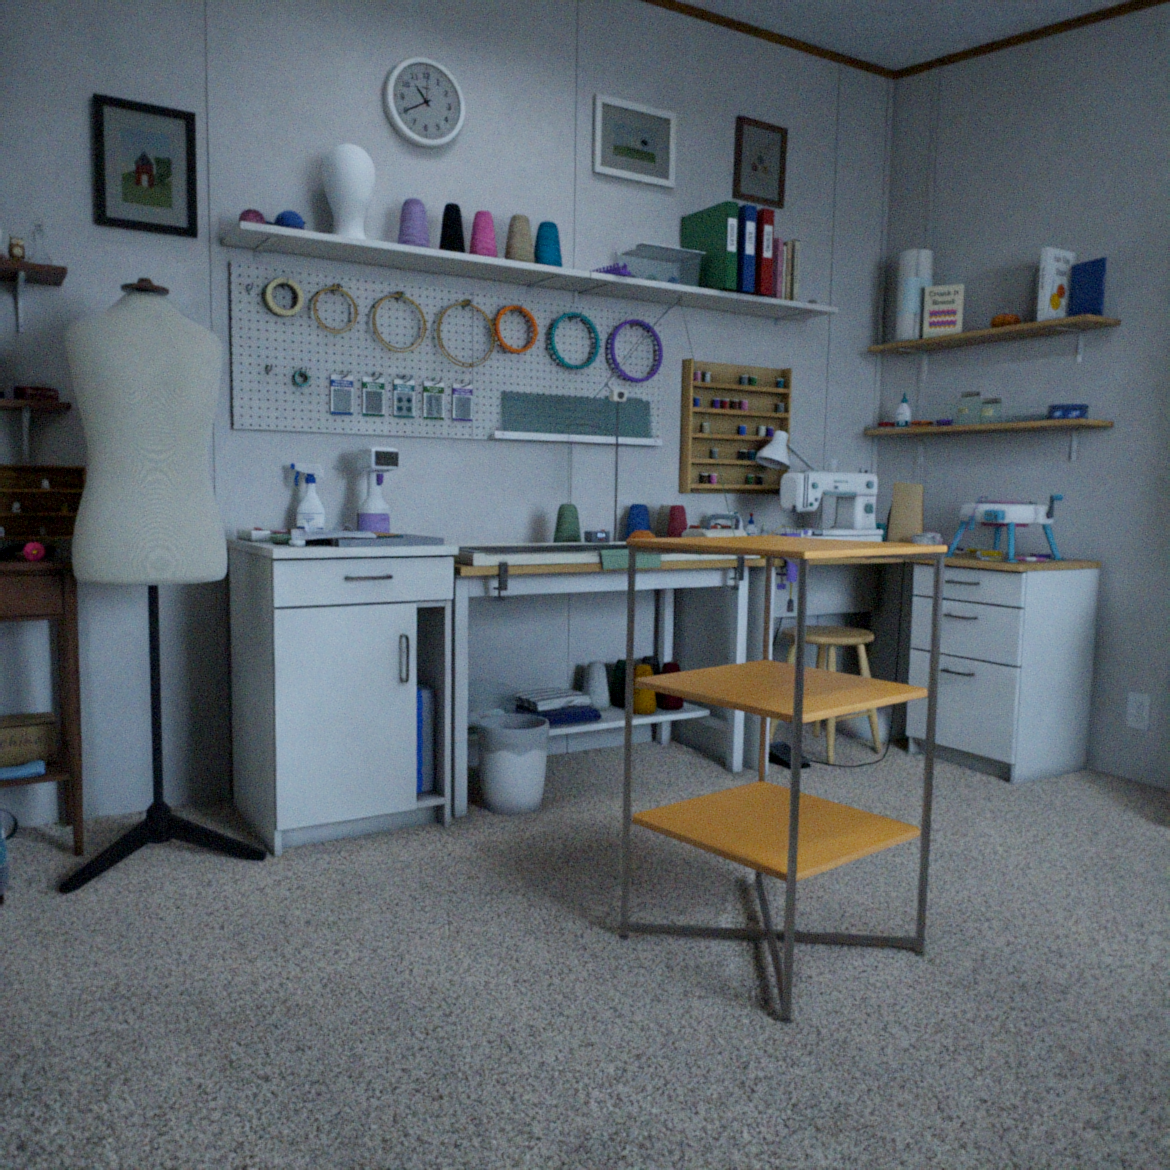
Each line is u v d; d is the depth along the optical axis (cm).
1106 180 346.3
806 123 401.2
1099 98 347.3
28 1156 145.1
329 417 312.9
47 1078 163.6
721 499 396.9
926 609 364.0
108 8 274.0
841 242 416.4
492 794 298.4
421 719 285.6
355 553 261.6
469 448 340.1
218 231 293.0
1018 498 379.9
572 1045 175.8
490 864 260.2
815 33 386.5
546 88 342.3
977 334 370.6
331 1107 156.7
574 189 351.3
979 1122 155.8
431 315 326.7
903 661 424.6
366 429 319.2
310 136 304.2
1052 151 363.0
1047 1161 146.6
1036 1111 158.4
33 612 249.4
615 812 303.0
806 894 243.3
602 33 351.2
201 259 291.8
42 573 249.8
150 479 240.8
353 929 219.7
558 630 364.4
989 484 390.5
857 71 412.3
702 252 354.7
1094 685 356.7
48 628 280.5
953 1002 192.5
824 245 411.9
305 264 307.0
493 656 352.0
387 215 318.5
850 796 322.3
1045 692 341.7
